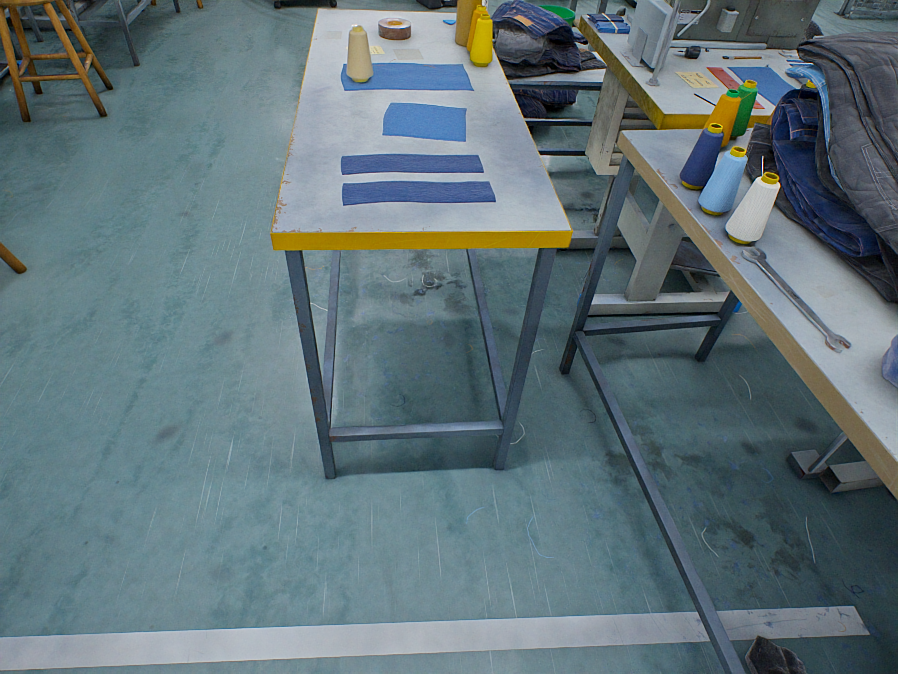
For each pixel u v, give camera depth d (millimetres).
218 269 1968
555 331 1841
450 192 982
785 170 1010
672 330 1876
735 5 1518
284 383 1625
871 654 1195
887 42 925
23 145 2492
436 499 1393
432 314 1866
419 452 1486
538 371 1713
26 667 1093
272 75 3193
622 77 1460
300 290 977
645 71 1428
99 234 2070
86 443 1450
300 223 894
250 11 3970
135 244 2041
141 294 1856
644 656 1168
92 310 1791
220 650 1132
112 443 1454
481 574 1269
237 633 1156
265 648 1139
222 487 1384
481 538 1329
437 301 1913
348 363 1693
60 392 1559
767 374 1757
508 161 1076
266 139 2655
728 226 922
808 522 1405
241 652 1132
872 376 725
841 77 892
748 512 1416
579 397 1650
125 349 1683
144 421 1507
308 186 973
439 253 2104
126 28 3042
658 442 1552
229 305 1842
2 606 1167
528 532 1346
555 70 2247
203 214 2196
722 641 1022
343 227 893
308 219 903
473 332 1817
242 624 1169
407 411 1579
